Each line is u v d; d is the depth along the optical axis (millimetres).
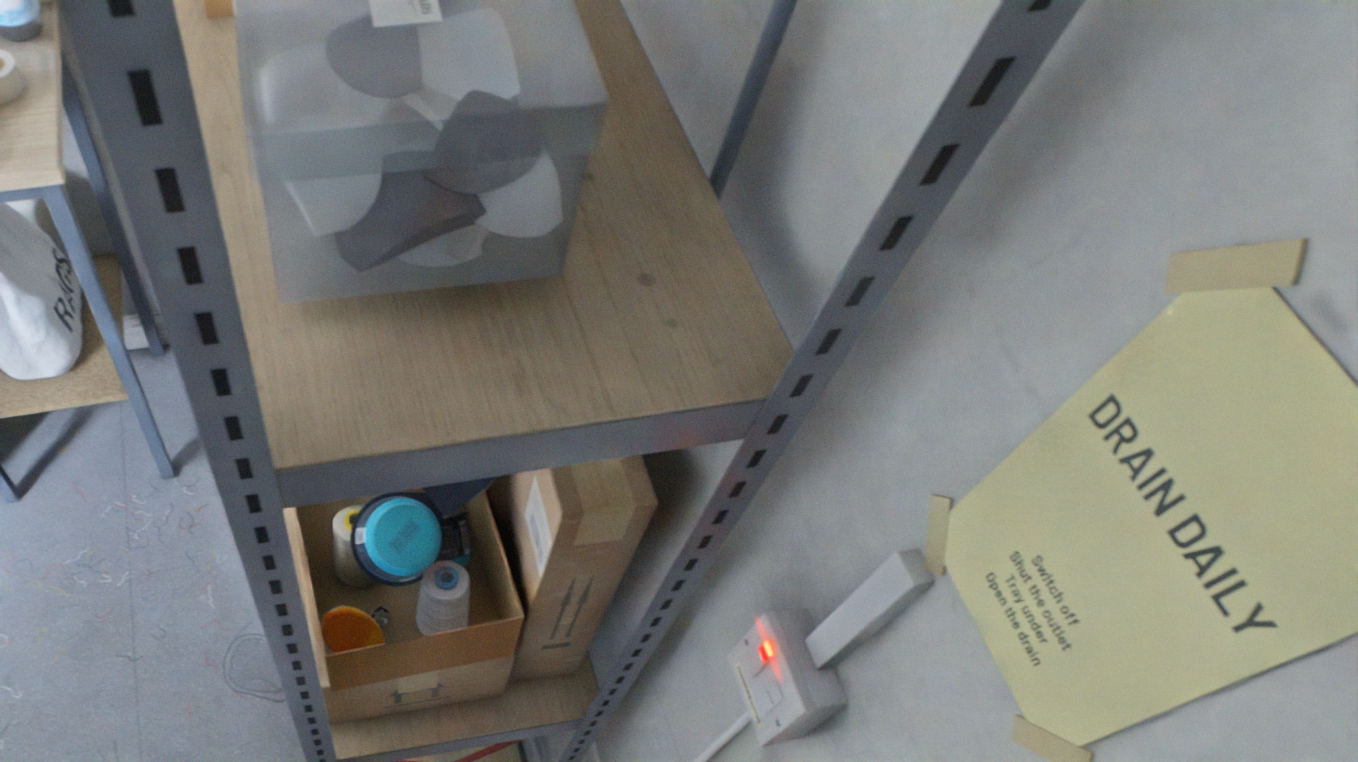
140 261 2099
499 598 1015
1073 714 448
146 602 2005
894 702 594
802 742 723
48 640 1966
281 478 543
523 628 995
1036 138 418
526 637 1011
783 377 535
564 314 589
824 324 497
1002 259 448
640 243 618
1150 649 400
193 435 2209
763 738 713
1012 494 463
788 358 571
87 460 2179
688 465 851
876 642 602
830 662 645
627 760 1192
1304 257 320
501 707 1124
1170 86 356
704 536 710
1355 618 321
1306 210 318
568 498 784
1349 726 331
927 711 562
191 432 2213
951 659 532
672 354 573
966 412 488
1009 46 360
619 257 612
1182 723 394
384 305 595
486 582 1052
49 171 1367
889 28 499
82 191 1909
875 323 549
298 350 578
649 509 786
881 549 580
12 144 1390
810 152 586
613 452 582
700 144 726
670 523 917
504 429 548
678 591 800
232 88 698
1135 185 376
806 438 645
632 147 662
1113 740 430
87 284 1592
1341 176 306
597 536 816
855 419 585
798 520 674
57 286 1791
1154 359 377
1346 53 299
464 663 1003
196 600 2006
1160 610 393
